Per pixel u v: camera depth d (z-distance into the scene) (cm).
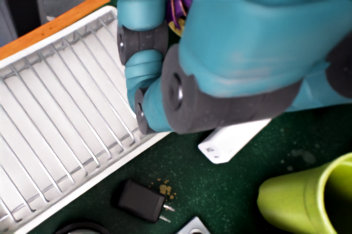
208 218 29.5
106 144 28.8
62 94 29.1
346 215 28.1
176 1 27.6
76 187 27.4
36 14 83.9
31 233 26.3
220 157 28.7
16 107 28.0
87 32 28.0
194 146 30.8
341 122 34.1
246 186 30.9
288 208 25.9
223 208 29.9
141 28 8.9
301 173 26.4
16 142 27.4
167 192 29.3
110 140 29.0
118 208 28.1
